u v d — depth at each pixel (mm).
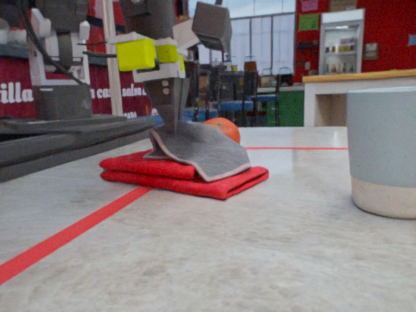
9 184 444
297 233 267
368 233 265
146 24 381
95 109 1799
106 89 1887
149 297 193
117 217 314
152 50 343
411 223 282
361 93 283
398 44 6103
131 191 391
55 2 581
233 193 359
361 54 5729
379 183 287
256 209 321
